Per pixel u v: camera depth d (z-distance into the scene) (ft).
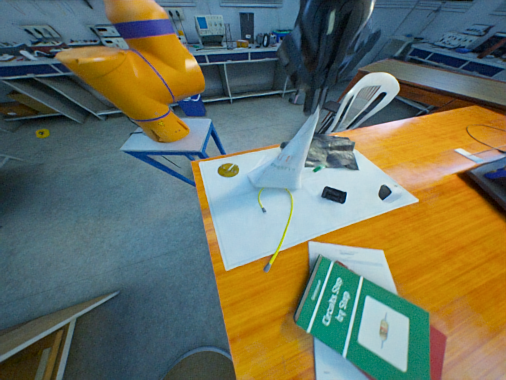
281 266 0.914
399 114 6.469
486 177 1.279
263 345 0.708
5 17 3.536
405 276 0.893
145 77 1.063
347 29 0.372
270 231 1.043
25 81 4.285
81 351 2.107
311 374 0.657
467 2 4.844
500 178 1.227
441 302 0.820
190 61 1.219
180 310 2.395
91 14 3.850
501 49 4.398
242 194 1.227
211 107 6.552
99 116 5.554
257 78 7.034
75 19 3.855
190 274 2.700
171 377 1.830
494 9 4.493
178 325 2.288
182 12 4.218
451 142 1.724
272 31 5.275
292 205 1.149
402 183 1.334
